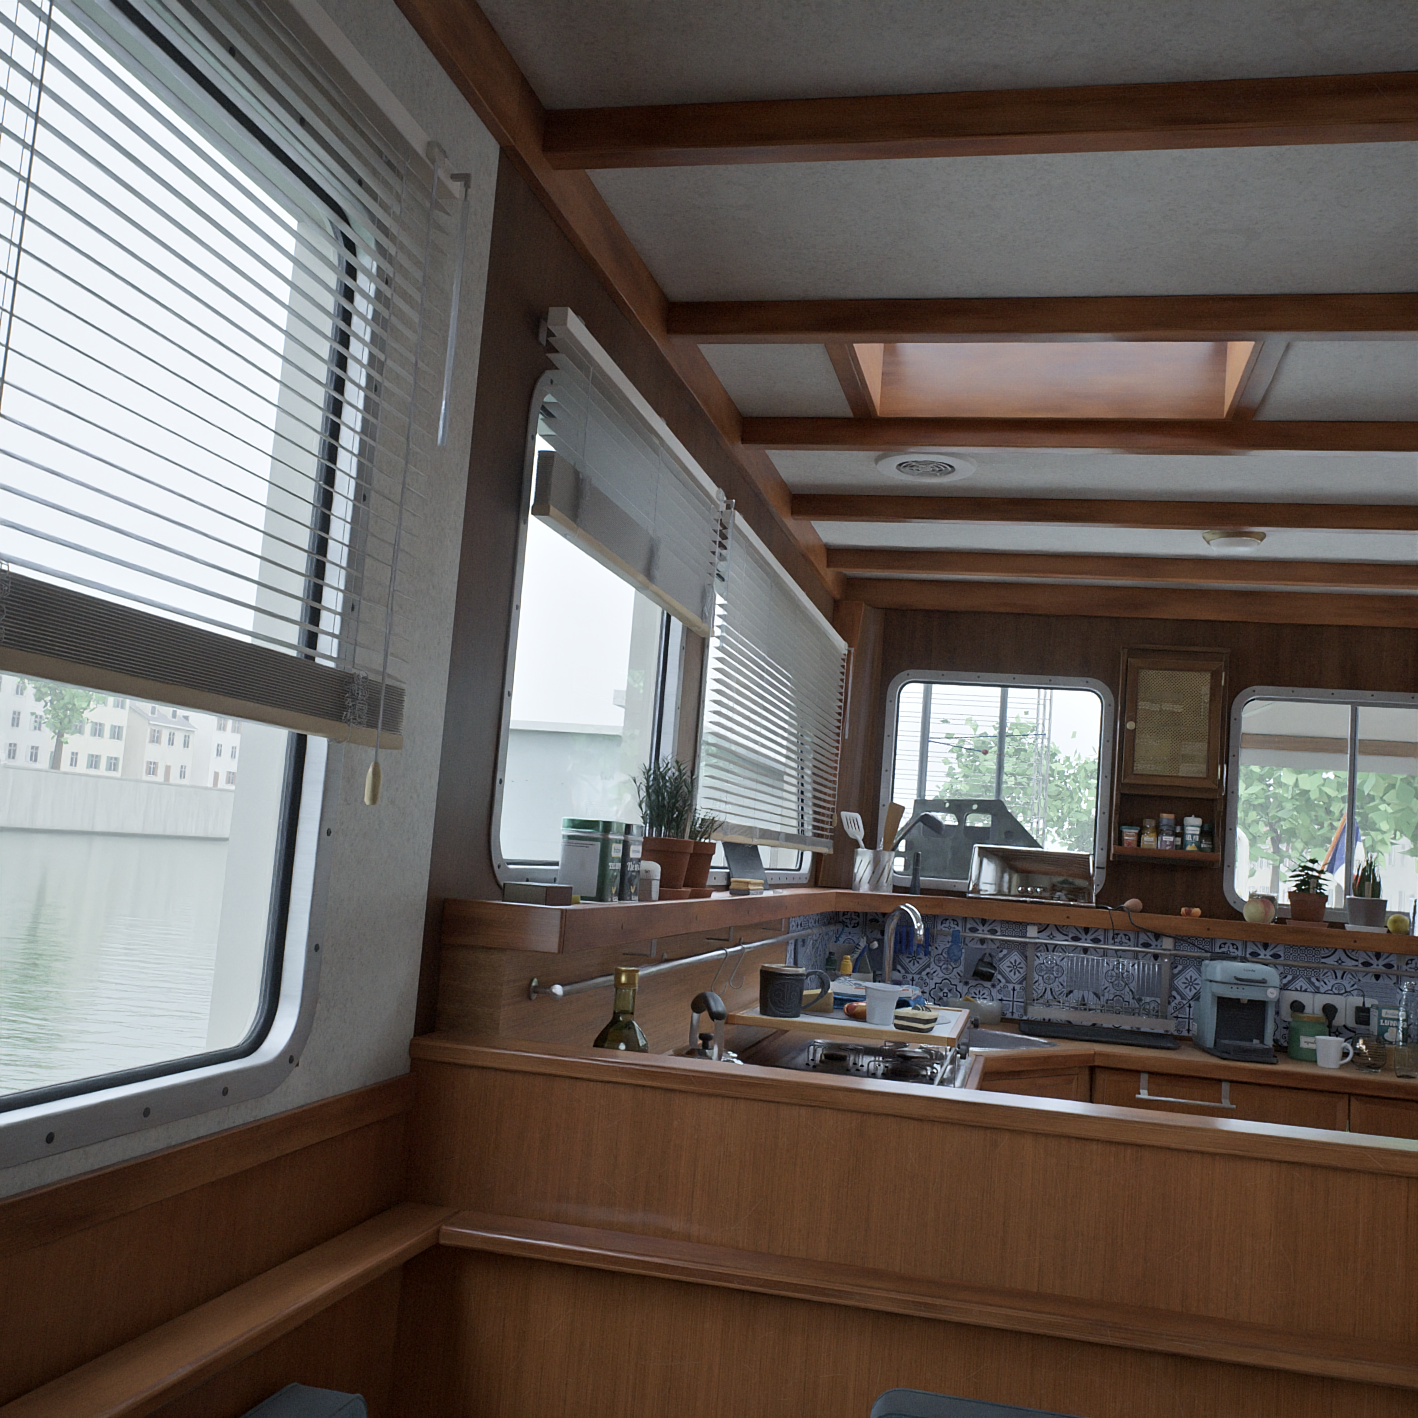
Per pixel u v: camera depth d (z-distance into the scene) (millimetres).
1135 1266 1424
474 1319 1522
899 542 4066
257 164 1347
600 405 2025
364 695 1350
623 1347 1484
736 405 2941
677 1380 1468
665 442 2316
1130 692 4293
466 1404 1513
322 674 1268
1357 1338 1353
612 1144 1553
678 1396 1466
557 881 2061
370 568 1455
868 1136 1495
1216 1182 1416
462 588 1683
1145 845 4277
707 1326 1467
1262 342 2357
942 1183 1473
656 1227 1533
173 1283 1185
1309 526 3327
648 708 2685
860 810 4544
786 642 3542
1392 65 1573
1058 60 1613
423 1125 1603
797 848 3780
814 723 3945
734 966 2941
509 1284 1517
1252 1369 1351
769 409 2951
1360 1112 3566
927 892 4475
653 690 2675
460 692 1694
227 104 1204
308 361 1448
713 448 2852
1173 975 4124
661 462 2301
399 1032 1582
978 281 2231
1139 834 4350
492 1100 1589
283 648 1418
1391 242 1992
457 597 1671
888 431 2936
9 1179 986
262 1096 1306
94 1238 1081
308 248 1232
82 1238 1067
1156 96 1637
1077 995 4175
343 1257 1357
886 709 4563
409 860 1583
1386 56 1557
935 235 2081
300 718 1231
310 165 1206
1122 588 4428
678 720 2685
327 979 1414
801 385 2786
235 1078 1253
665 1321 1477
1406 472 3040
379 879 1513
